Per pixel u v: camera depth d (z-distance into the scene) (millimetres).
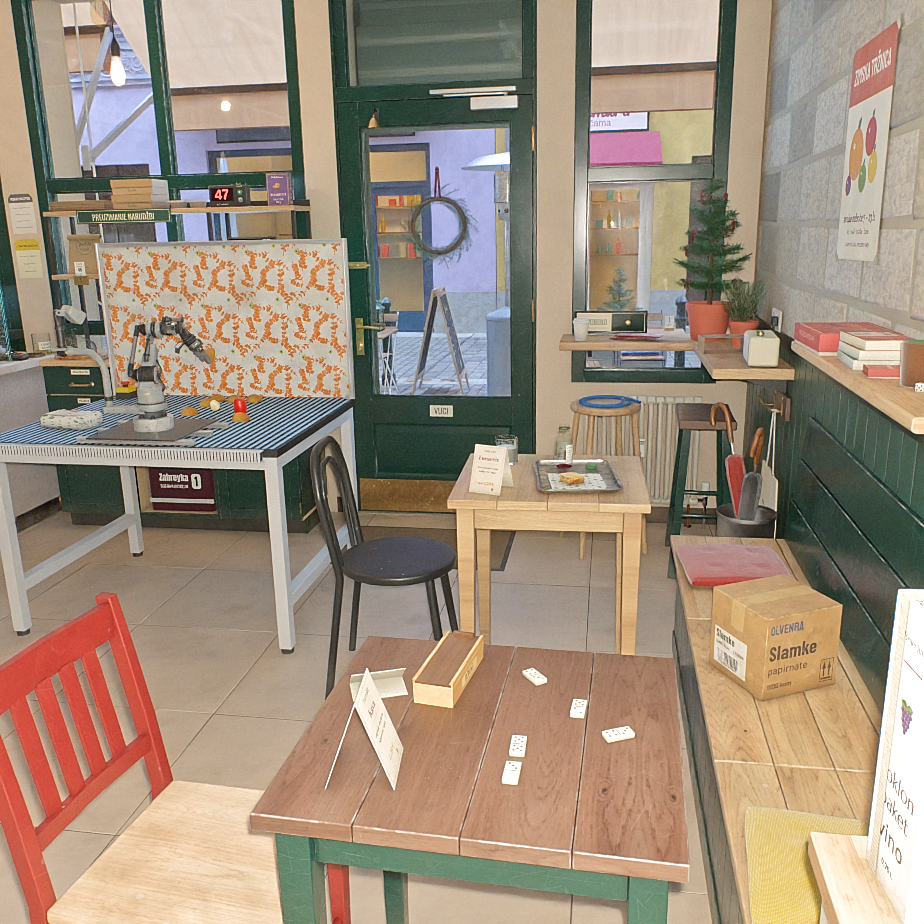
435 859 1223
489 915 2009
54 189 4702
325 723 1434
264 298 3891
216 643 3371
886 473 2186
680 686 2870
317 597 3778
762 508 3317
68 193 4731
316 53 4296
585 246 4328
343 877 1709
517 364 4539
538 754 1338
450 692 1465
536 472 2819
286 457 3163
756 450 2932
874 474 2270
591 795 1239
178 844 1591
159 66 4442
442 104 4264
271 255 3834
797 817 1576
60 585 3963
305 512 4525
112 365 4086
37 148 4654
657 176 4193
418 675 1492
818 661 2067
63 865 2195
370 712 1274
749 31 3965
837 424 2655
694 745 2468
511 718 1438
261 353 3961
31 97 4586
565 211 4300
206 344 3997
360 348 4637
